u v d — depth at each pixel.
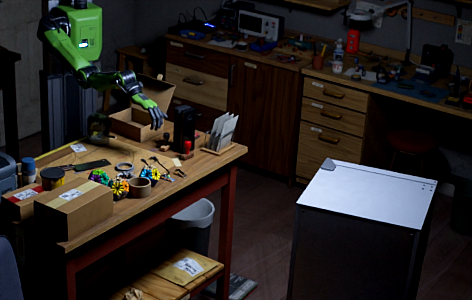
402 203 3.132
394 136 4.694
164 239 3.772
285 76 4.852
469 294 4.102
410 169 5.249
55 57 3.901
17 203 2.830
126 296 3.379
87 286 3.438
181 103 5.384
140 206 2.992
